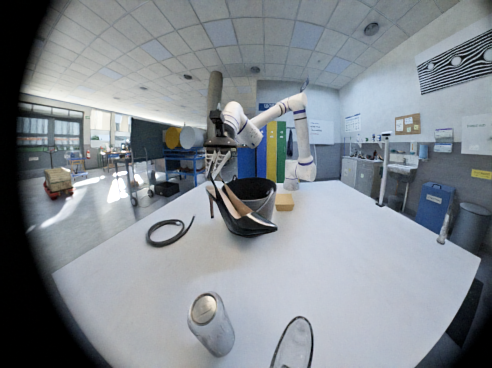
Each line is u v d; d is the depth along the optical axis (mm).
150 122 1862
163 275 203
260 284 264
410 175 1129
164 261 249
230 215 209
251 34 1641
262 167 2976
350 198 833
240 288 244
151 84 2388
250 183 737
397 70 1354
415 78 1045
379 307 135
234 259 349
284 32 1610
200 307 103
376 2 747
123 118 3778
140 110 4057
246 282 266
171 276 212
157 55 1508
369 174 1838
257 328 145
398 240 316
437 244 192
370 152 2293
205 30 1382
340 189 1050
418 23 663
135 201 1233
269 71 2866
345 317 146
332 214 648
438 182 778
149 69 1786
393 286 166
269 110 786
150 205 1432
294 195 979
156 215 470
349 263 302
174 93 3364
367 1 787
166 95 3351
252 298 219
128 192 1334
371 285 200
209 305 111
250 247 419
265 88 3323
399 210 1270
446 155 686
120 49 919
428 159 956
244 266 325
